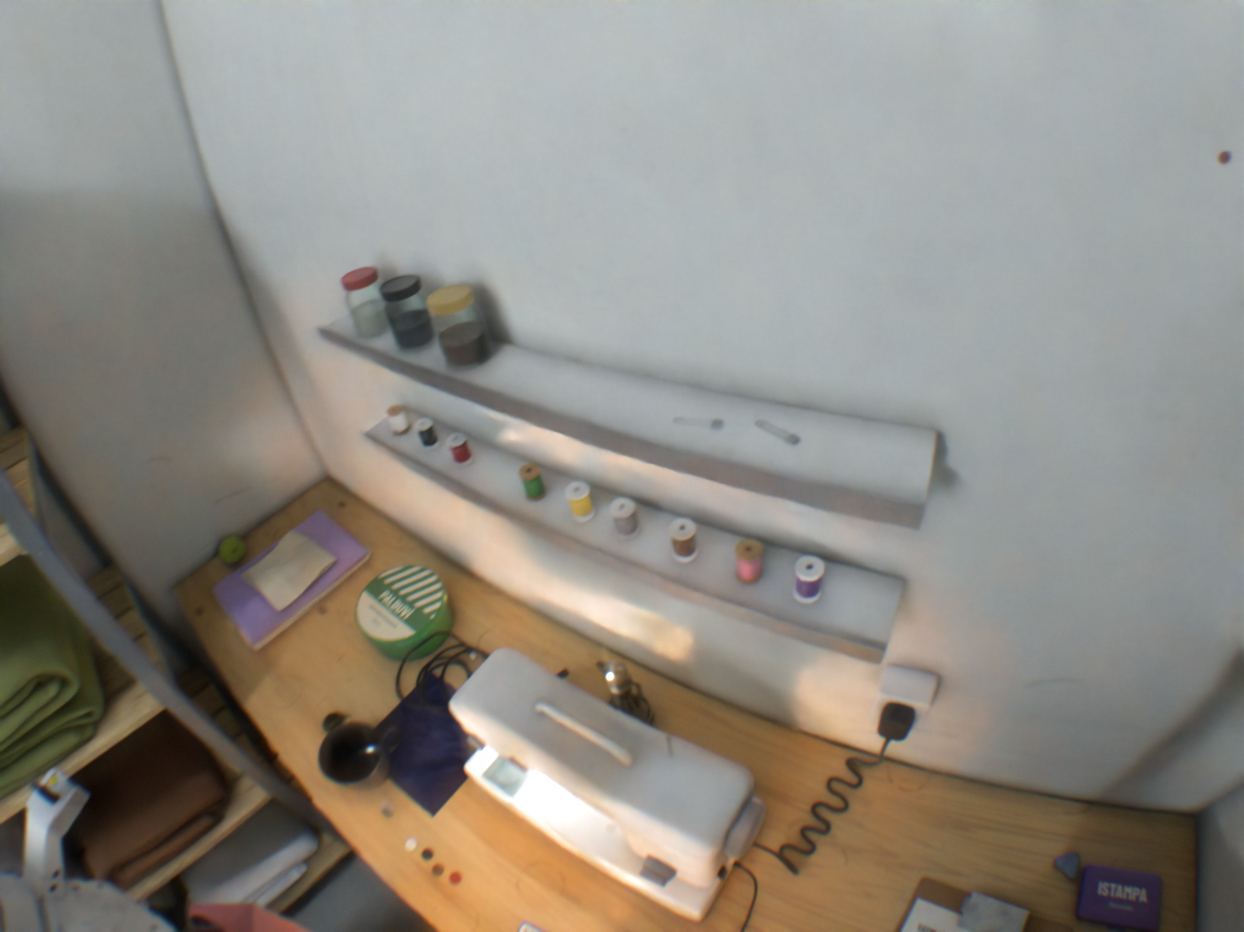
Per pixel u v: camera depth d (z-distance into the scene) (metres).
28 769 0.438
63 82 0.917
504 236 0.616
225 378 1.237
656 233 0.494
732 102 0.409
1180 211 0.237
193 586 1.076
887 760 0.547
